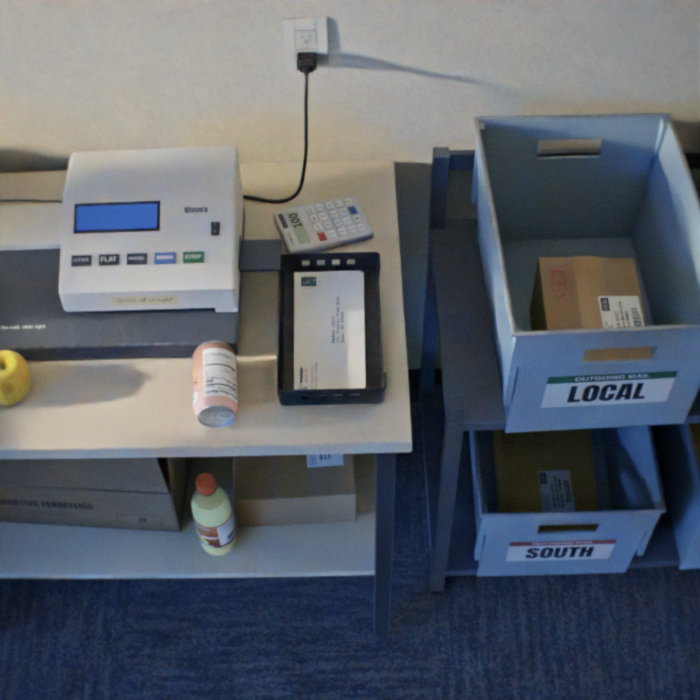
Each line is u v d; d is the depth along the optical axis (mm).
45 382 1787
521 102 2010
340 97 1996
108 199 1806
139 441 1719
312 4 1841
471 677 2273
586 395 1802
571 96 2000
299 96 1992
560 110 2025
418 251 2307
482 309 2047
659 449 2445
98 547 2172
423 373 2514
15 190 2049
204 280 1776
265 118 2029
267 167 2072
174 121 2028
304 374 1773
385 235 1966
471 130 2060
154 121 2027
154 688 2264
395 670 2285
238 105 2004
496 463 2420
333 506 2153
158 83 1960
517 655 2300
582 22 1874
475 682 2266
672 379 1775
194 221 1797
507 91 1990
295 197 2024
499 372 1952
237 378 1749
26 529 2196
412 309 2446
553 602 2371
